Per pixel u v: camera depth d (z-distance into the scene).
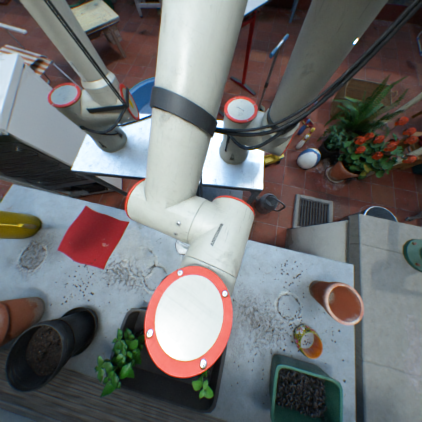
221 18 0.108
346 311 0.379
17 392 0.335
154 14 2.220
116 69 1.900
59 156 0.856
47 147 0.798
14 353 0.333
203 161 0.174
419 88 1.776
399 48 1.976
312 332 0.397
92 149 0.644
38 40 2.070
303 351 0.398
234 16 0.114
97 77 0.408
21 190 0.556
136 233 0.509
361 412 0.462
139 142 0.652
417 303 0.533
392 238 0.596
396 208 1.370
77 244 0.500
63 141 0.896
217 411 0.382
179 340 0.105
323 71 0.219
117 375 0.334
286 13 2.206
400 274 0.559
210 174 0.607
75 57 0.362
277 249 0.492
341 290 0.404
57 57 1.970
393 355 0.492
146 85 1.578
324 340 0.422
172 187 0.160
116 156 0.633
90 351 0.419
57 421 0.306
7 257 0.490
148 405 0.369
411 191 1.415
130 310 0.403
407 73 1.847
